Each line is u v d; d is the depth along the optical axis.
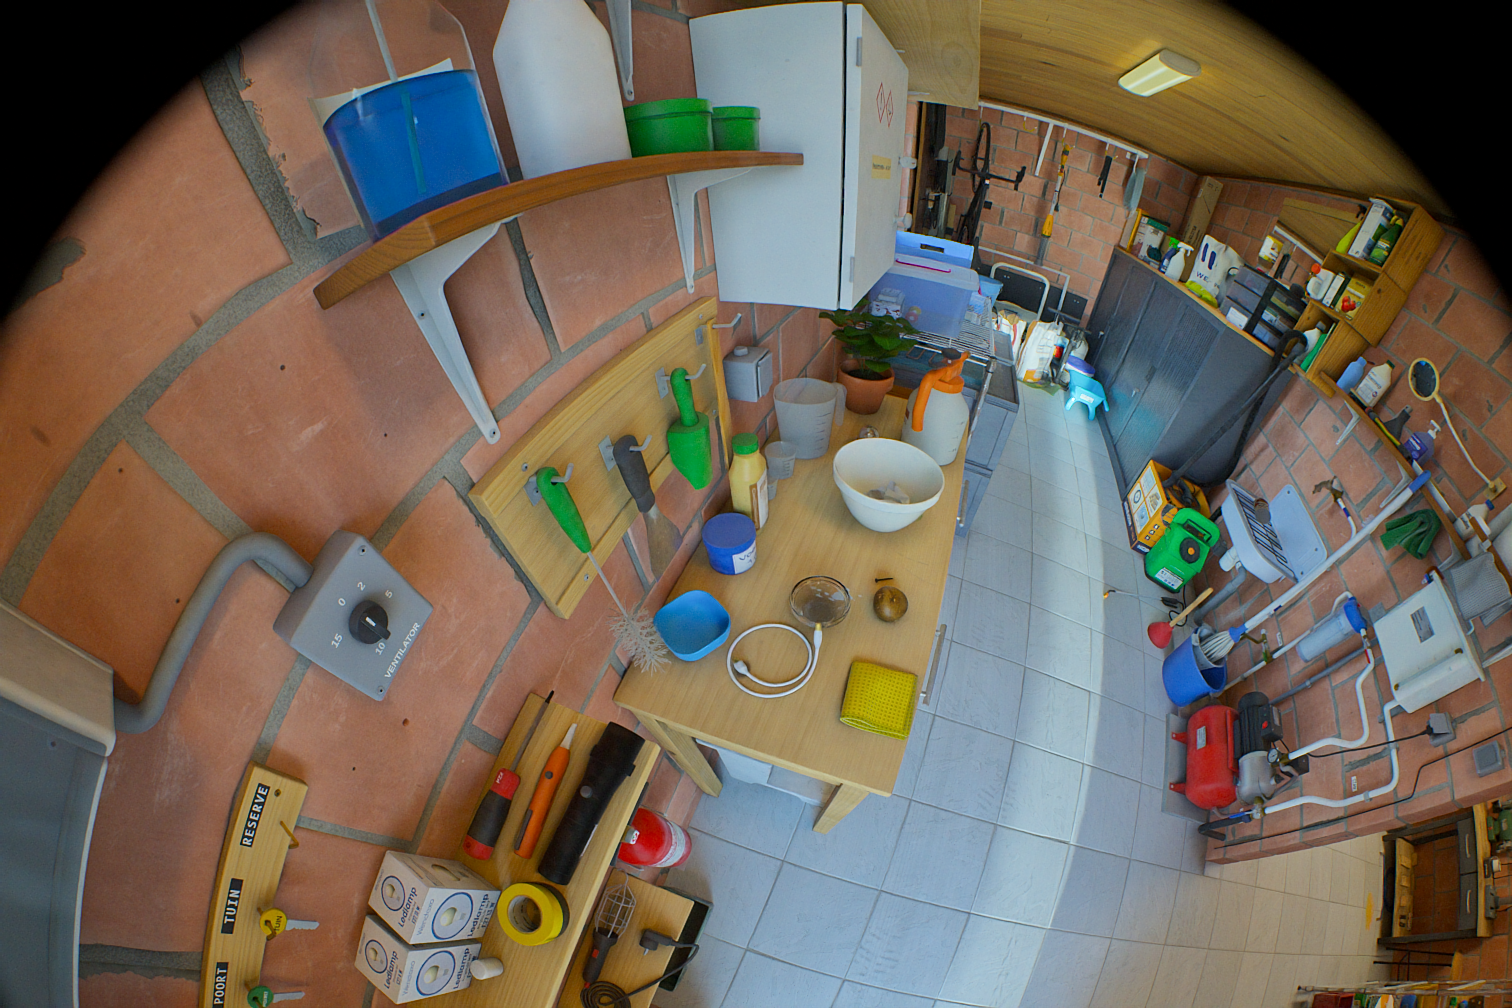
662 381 0.459
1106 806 1.345
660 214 0.300
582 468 0.407
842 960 1.221
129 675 0.076
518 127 0.091
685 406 0.478
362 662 0.218
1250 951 0.961
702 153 0.160
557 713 0.468
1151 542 1.720
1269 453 1.033
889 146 0.299
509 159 0.131
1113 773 1.394
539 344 0.288
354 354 0.149
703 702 0.671
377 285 0.131
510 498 0.329
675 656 0.704
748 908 1.305
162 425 0.058
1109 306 1.984
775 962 1.229
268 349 0.094
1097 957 1.118
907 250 0.998
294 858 0.205
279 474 0.142
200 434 0.082
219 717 0.141
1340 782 0.611
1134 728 1.456
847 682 0.674
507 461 0.313
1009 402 1.175
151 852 0.085
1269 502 1.087
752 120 0.183
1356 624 0.580
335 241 0.086
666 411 0.500
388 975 0.246
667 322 0.417
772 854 1.373
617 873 0.879
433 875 0.313
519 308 0.245
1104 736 1.455
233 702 0.151
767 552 0.778
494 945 0.365
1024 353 2.305
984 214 1.960
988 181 1.323
